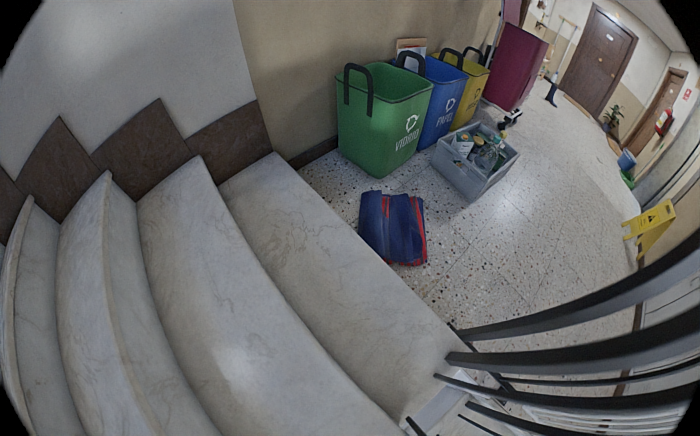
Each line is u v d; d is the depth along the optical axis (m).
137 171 0.464
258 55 0.514
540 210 0.940
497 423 0.588
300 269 0.612
